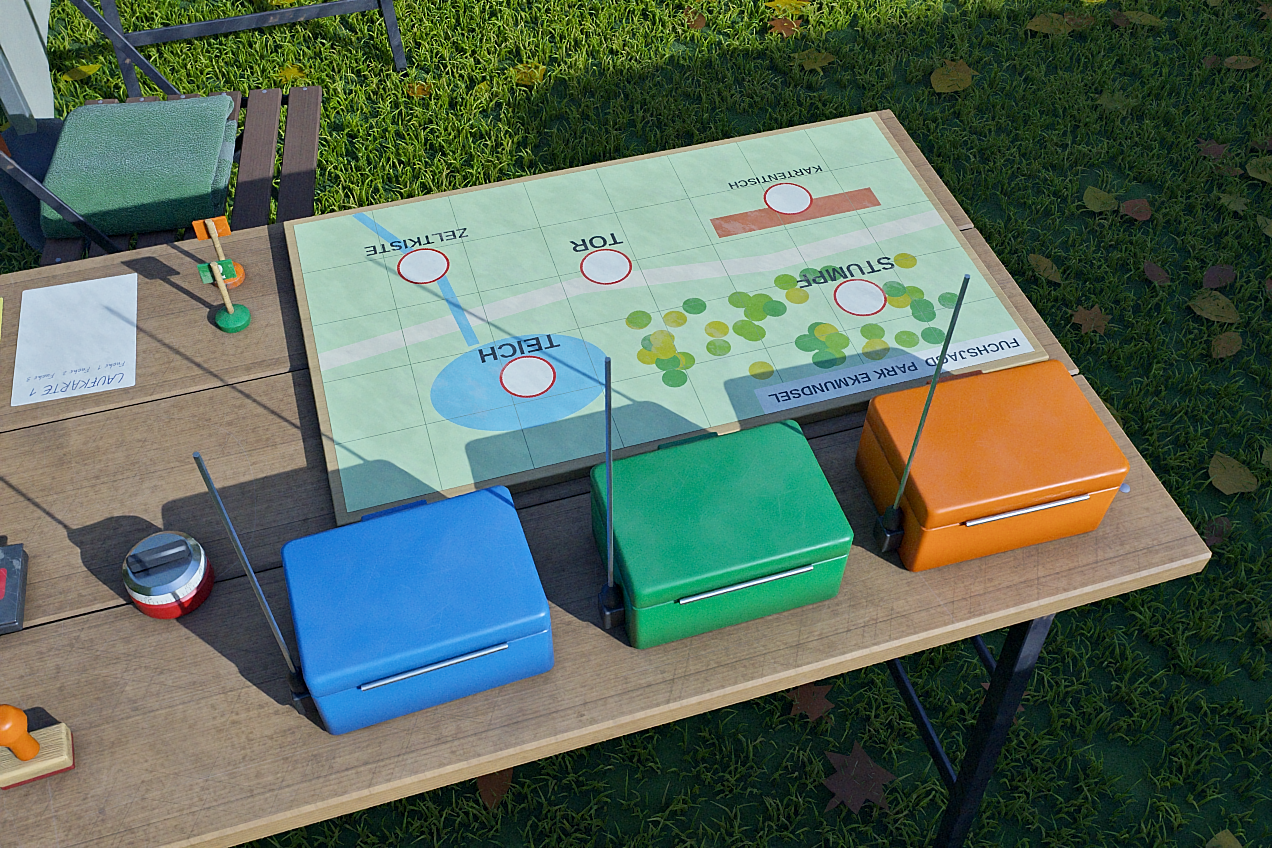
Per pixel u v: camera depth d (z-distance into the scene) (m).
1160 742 1.659
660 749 1.646
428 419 1.016
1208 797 1.588
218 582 0.932
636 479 0.891
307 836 1.565
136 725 0.853
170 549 0.889
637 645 0.887
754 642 0.900
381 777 0.831
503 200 1.197
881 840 1.541
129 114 1.732
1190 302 2.181
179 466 1.001
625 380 1.046
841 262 1.144
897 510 0.910
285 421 1.033
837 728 1.668
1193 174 2.445
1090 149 2.496
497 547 0.851
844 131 1.273
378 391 1.035
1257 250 2.297
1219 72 2.676
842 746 1.651
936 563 0.935
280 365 1.074
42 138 2.113
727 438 0.916
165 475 0.995
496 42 2.725
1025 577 0.939
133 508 0.973
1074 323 2.173
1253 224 2.328
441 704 0.866
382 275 1.127
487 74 2.601
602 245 1.156
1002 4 2.792
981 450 0.911
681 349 1.070
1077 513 0.933
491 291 1.114
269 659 0.888
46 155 2.109
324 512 0.972
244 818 0.811
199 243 1.175
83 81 2.605
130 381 1.059
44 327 1.100
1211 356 2.107
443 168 2.437
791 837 1.551
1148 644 1.757
